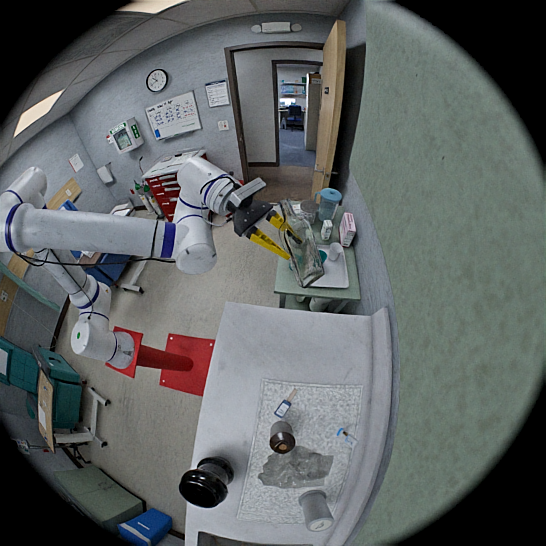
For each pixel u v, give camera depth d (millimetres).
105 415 988
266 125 2390
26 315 873
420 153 52
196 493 209
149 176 1497
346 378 495
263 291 1699
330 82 614
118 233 270
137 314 1632
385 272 570
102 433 850
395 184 82
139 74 755
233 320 638
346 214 876
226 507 235
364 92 90
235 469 344
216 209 387
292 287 817
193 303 1674
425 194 56
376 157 102
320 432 403
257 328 617
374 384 455
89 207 1963
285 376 522
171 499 550
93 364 1291
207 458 334
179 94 1099
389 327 478
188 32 438
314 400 466
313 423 423
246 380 522
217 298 1689
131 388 1202
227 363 555
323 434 397
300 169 2996
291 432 351
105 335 533
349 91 713
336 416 426
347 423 406
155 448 891
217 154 1801
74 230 207
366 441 353
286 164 3140
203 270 411
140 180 2160
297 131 4713
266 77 1616
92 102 821
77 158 1380
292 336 593
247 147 2813
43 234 158
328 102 760
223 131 1536
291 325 615
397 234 85
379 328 520
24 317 830
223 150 1750
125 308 1676
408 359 60
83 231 221
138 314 1631
